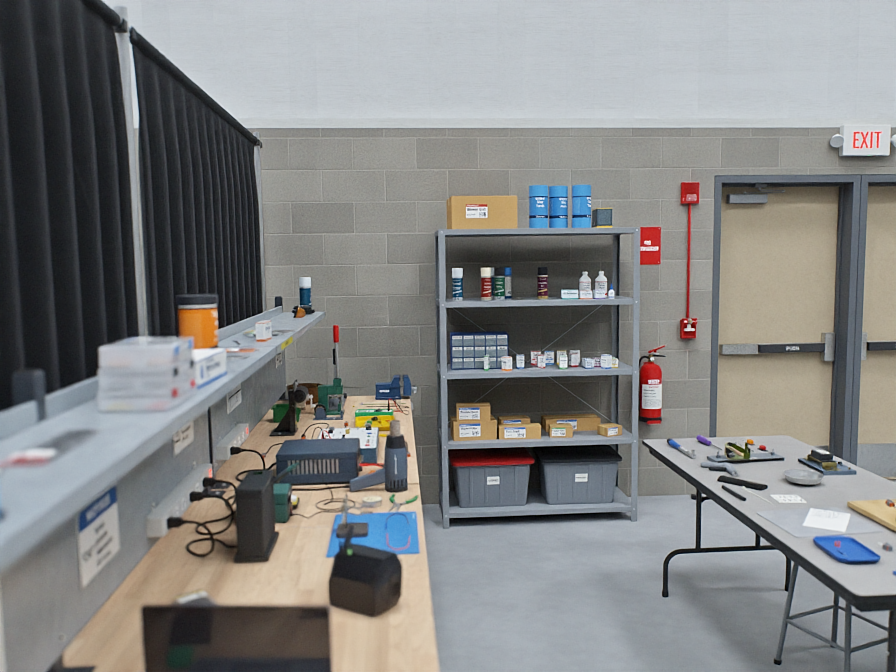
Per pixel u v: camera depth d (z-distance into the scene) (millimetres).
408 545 2132
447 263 5107
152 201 2574
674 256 5218
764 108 5268
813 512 2732
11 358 1640
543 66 5171
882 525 2601
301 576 1944
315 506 2501
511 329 5184
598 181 5127
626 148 5119
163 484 2130
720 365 5480
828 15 5281
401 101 5125
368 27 5033
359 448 2904
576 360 4897
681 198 5160
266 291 5037
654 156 5139
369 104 5082
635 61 5171
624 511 4854
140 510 1938
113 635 1648
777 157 5202
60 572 1477
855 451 5459
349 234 5040
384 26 5065
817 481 3037
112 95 2338
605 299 4708
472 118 5024
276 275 5031
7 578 1278
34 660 1365
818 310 5494
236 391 3105
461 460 4861
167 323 2768
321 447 2813
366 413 3873
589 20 5127
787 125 5185
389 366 5148
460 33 5065
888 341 5511
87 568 1598
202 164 3378
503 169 5072
